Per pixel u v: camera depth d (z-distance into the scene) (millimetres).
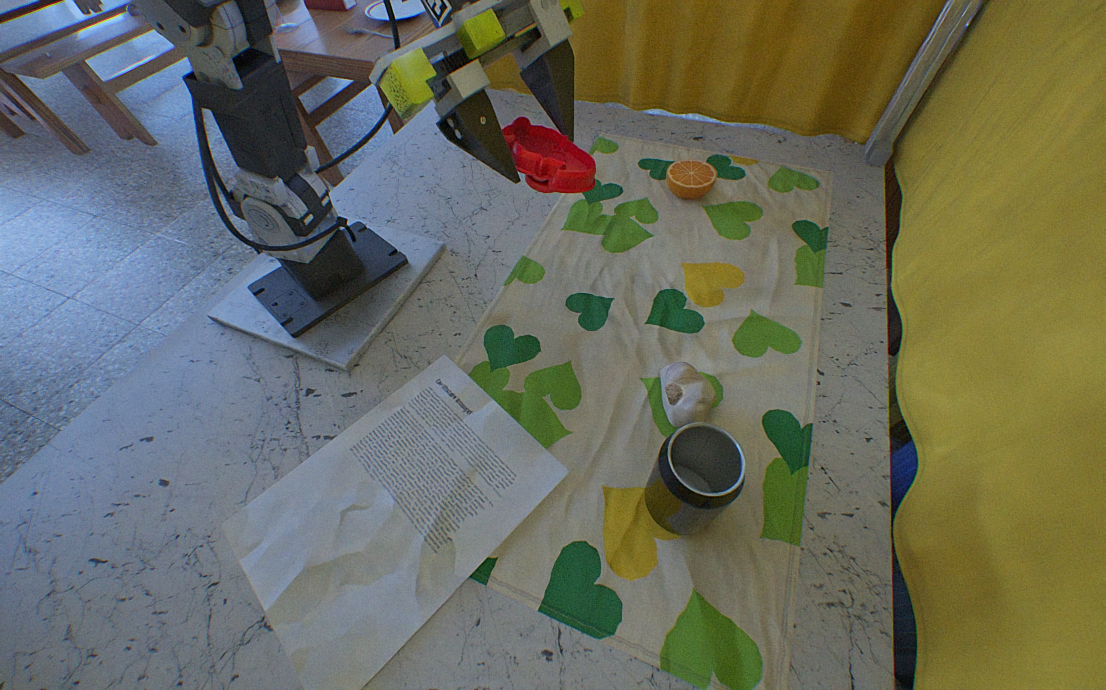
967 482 327
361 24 1238
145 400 513
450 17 252
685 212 660
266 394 509
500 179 735
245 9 315
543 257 619
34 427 1377
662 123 812
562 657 351
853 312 536
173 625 377
